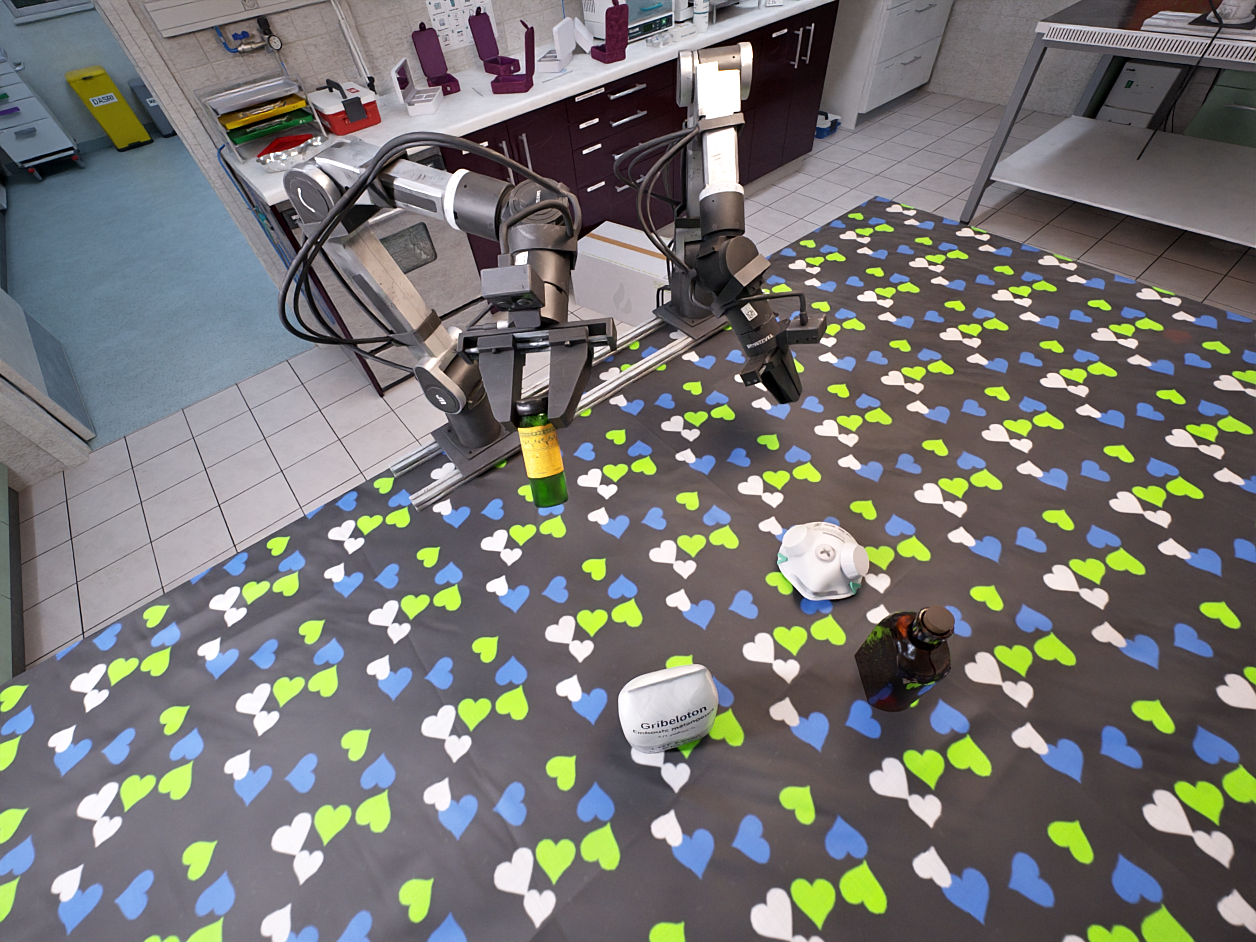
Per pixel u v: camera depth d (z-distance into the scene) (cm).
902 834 51.3
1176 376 85.3
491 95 207.8
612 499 80.2
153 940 51.5
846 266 114.0
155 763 62.0
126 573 187.3
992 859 49.5
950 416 84.4
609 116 228.9
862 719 58.0
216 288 314.5
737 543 73.4
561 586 71.7
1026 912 47.0
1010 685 58.7
